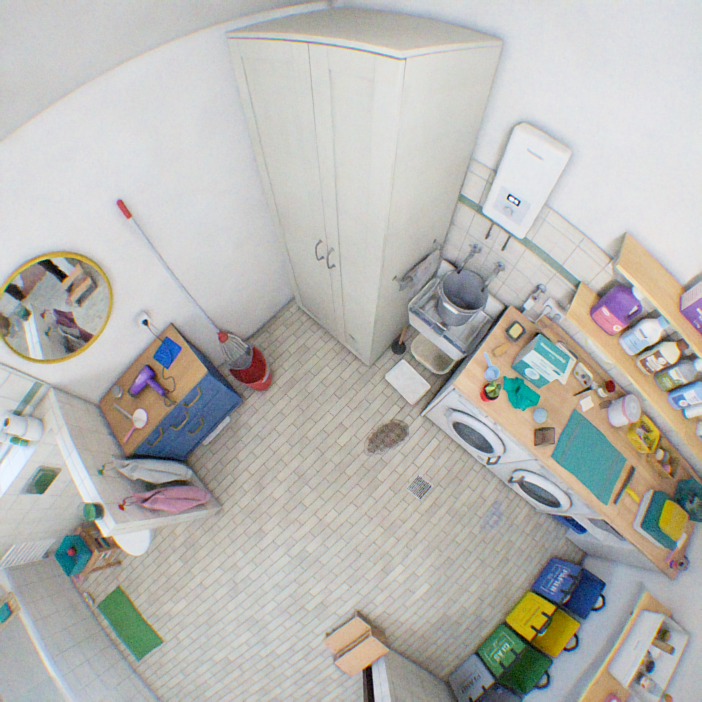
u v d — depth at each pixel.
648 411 1.238
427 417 2.228
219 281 1.764
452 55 0.567
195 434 1.866
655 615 0.719
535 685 1.027
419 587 1.730
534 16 0.514
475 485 2.023
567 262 1.173
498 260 1.508
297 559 1.813
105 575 1.588
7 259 0.625
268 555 1.815
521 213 1.081
